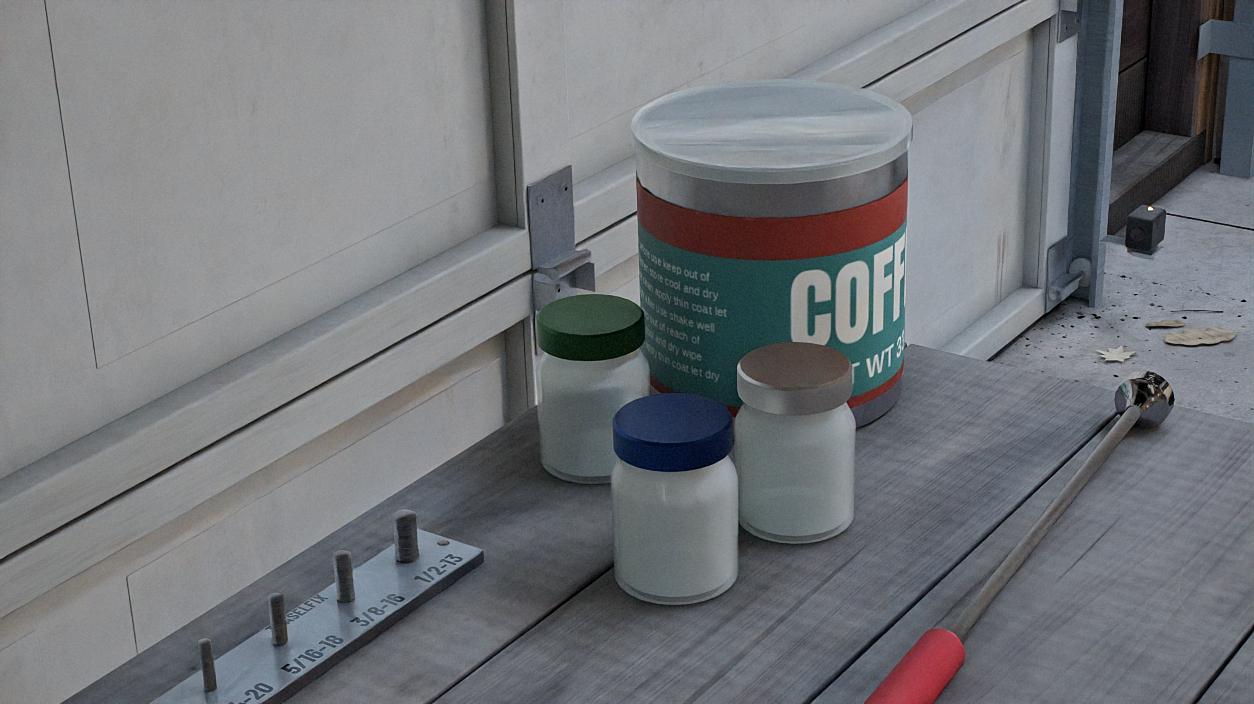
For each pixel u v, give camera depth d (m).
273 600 1.059
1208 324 3.363
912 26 2.818
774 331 1.238
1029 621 1.084
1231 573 1.120
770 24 2.588
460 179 2.156
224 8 1.840
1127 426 1.236
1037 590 1.111
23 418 1.752
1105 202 3.373
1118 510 1.184
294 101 1.935
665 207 1.240
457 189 2.156
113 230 1.789
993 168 3.200
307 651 1.064
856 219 1.224
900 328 1.291
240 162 1.895
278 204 1.946
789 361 1.154
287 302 1.985
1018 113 3.233
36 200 1.716
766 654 1.064
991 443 1.260
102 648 1.881
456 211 2.163
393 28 2.025
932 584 1.122
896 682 0.996
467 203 2.175
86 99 1.736
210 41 1.835
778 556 1.150
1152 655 1.053
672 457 1.074
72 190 1.744
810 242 1.218
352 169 2.019
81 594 1.846
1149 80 3.940
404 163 2.080
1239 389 3.153
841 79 2.685
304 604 1.105
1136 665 1.045
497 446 1.276
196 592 1.963
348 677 1.057
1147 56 3.940
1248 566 1.126
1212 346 3.290
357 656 1.074
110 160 1.770
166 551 1.921
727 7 2.500
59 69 1.706
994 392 1.321
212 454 1.890
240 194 1.903
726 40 2.513
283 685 1.037
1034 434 1.269
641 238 1.280
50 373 1.766
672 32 2.416
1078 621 1.083
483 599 1.120
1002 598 1.105
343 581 1.100
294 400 1.973
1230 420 1.278
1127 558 1.137
